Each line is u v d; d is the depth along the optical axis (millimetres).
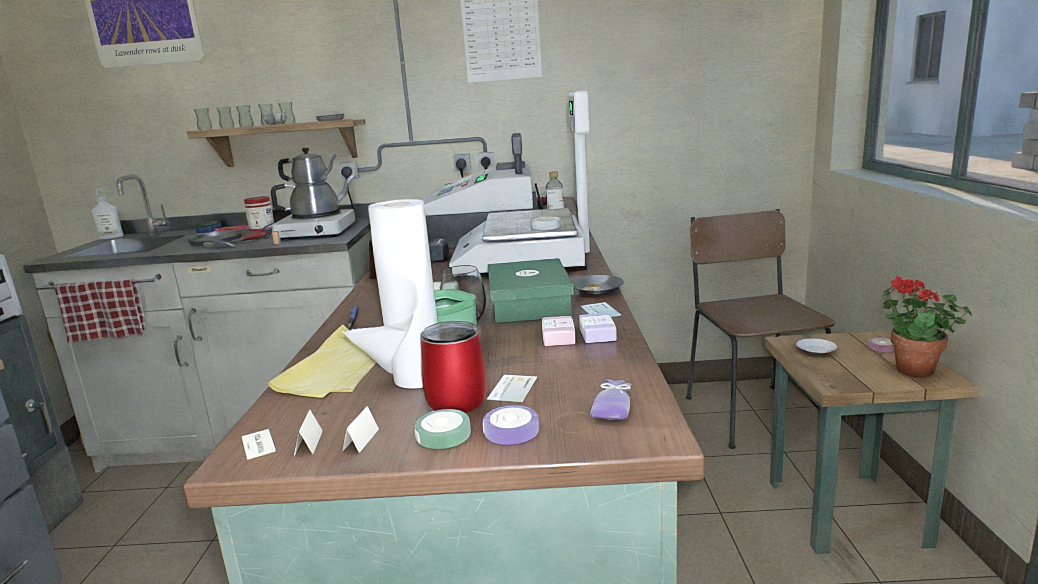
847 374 1782
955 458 1875
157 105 2631
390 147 2671
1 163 2548
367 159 2686
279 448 850
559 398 930
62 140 2676
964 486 1843
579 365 1036
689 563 1858
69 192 2740
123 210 2760
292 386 1027
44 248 2744
